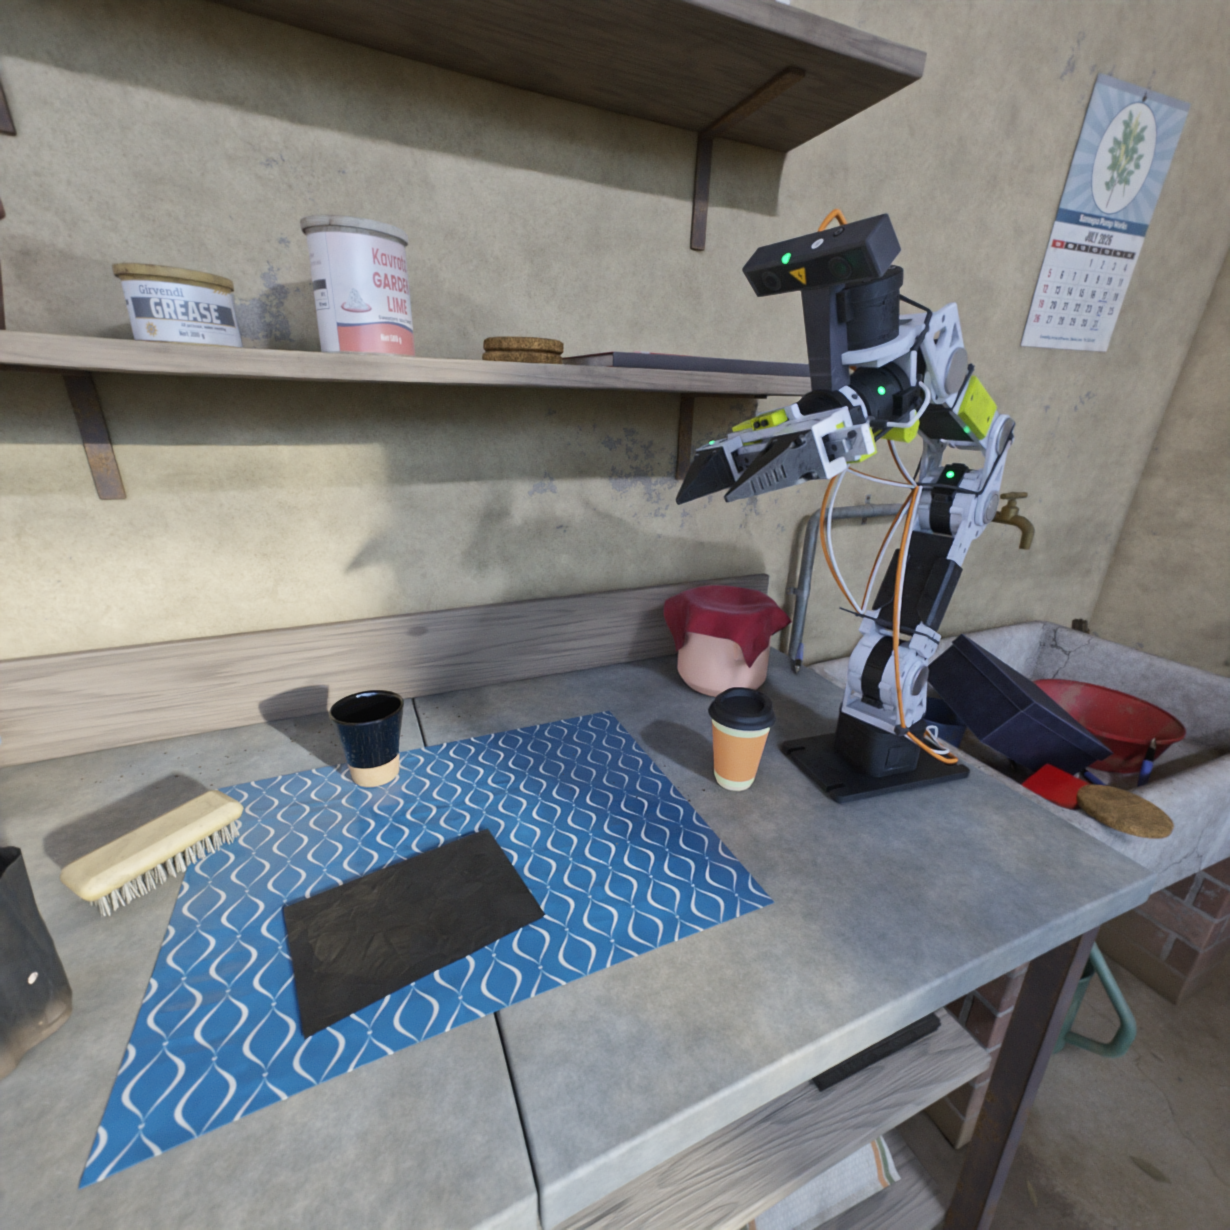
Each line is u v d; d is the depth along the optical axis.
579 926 0.543
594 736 0.846
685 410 0.991
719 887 0.590
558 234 0.829
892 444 0.657
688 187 0.880
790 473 0.427
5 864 0.445
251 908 0.553
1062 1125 1.117
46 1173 0.378
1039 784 1.013
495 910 0.554
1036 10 1.021
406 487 0.858
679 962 0.512
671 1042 0.449
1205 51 1.201
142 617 0.778
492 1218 0.356
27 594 0.724
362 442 0.815
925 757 0.798
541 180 0.799
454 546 0.915
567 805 0.703
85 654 0.743
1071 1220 0.997
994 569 1.495
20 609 0.727
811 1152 0.679
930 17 0.949
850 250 0.406
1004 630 1.515
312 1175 0.374
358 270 0.602
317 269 0.608
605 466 0.973
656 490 1.026
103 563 0.743
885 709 0.768
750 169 0.909
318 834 0.645
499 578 0.962
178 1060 0.433
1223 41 1.211
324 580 0.854
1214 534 1.502
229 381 0.733
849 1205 0.875
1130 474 1.595
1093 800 0.844
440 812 0.684
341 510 0.833
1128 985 1.383
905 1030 0.795
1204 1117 1.147
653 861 0.621
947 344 0.518
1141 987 1.380
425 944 0.518
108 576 0.749
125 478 0.724
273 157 0.684
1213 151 1.304
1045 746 1.073
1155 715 1.262
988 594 1.519
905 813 0.706
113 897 0.547
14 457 0.680
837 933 0.544
